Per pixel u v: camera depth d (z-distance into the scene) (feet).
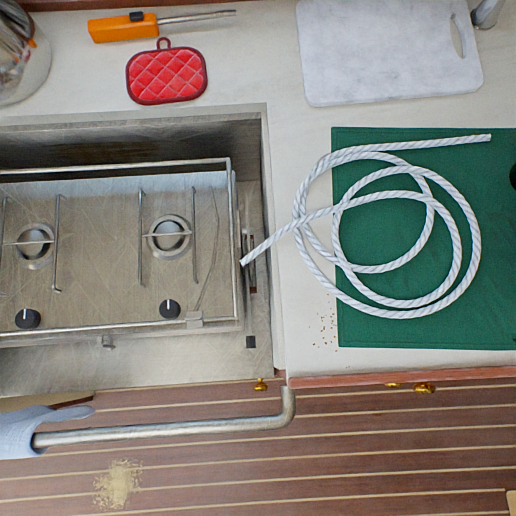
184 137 2.322
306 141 2.063
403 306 1.835
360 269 1.872
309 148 2.054
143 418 4.563
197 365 2.645
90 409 2.427
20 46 1.972
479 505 4.333
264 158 2.132
